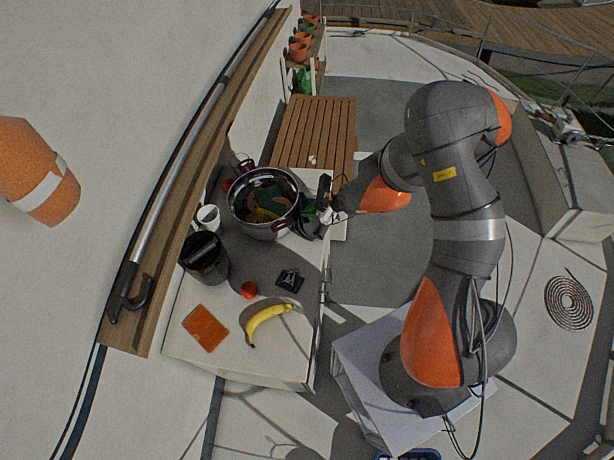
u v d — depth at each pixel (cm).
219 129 97.1
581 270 169.9
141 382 79.7
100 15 50.7
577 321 151.4
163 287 67.5
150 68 72.6
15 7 37.6
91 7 48.3
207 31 99.1
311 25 233.9
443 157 46.7
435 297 50.3
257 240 111.5
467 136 45.9
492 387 79.4
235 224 115.8
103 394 62.4
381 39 345.8
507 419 129.6
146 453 78.1
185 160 90.5
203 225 106.4
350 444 132.7
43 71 41.7
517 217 196.3
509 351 47.3
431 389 65.8
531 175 205.3
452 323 48.0
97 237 62.6
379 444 87.9
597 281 164.4
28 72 39.5
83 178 56.2
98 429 59.3
